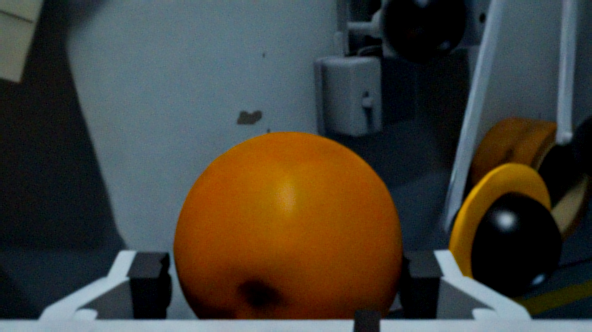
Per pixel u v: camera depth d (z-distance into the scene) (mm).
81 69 292
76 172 300
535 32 500
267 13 347
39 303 301
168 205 333
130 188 318
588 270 2244
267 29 349
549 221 228
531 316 2067
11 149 281
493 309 155
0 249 286
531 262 222
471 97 276
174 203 335
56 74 286
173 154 329
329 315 160
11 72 228
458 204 267
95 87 298
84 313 154
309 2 363
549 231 226
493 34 284
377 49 369
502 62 482
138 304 176
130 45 304
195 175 339
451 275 172
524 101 509
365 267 161
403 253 183
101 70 298
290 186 161
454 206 265
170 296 190
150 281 173
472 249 229
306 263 156
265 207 159
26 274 295
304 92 373
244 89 348
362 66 353
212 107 338
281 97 364
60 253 303
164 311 181
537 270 224
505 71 486
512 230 223
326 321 139
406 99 389
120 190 315
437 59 222
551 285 2107
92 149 303
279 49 356
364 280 161
